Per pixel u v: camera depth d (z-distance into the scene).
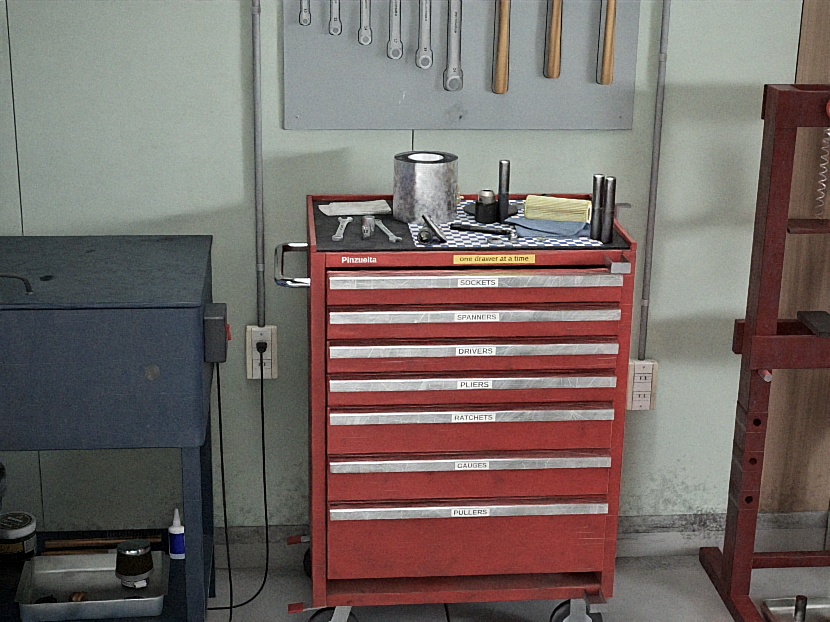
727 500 3.706
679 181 3.419
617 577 3.629
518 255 2.942
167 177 3.298
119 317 2.776
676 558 3.732
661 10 3.285
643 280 3.471
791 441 3.670
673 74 3.335
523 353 2.957
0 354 2.777
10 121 3.225
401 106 3.285
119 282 2.888
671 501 3.692
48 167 3.265
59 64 3.194
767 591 3.575
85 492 3.528
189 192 3.314
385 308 2.924
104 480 3.523
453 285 2.895
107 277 2.920
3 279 2.893
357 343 2.939
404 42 3.240
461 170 3.360
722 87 3.356
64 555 3.231
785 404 3.634
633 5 3.262
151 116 3.251
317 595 3.149
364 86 3.263
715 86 3.354
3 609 3.086
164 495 3.551
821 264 3.522
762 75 3.356
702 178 3.422
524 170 3.375
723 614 3.463
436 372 2.994
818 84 3.166
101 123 3.245
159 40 3.199
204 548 3.368
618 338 3.022
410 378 2.960
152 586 3.187
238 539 3.608
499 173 3.091
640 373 3.519
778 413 3.641
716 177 3.425
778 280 3.216
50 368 2.796
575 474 3.094
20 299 2.771
